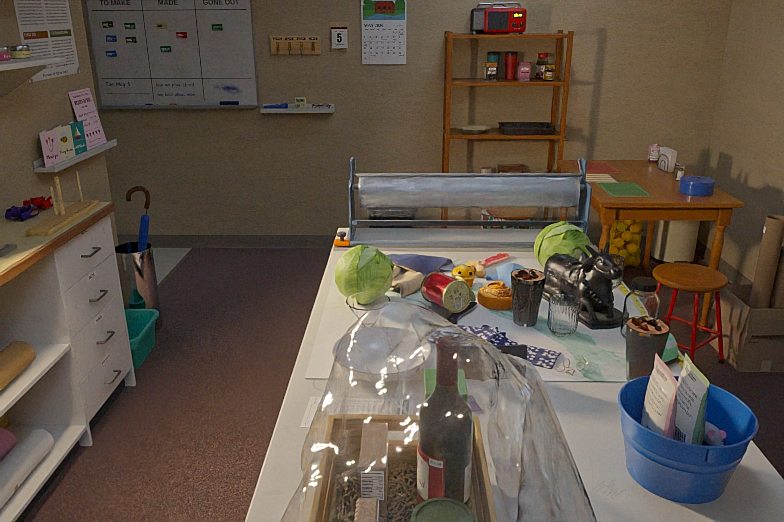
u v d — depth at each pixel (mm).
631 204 3314
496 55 4335
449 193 2250
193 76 4518
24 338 2505
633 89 4475
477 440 1028
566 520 1026
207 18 4385
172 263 4643
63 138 2945
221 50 4453
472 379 1419
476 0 4309
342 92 4538
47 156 2822
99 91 4569
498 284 1807
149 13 4384
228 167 4745
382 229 2427
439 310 1753
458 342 854
